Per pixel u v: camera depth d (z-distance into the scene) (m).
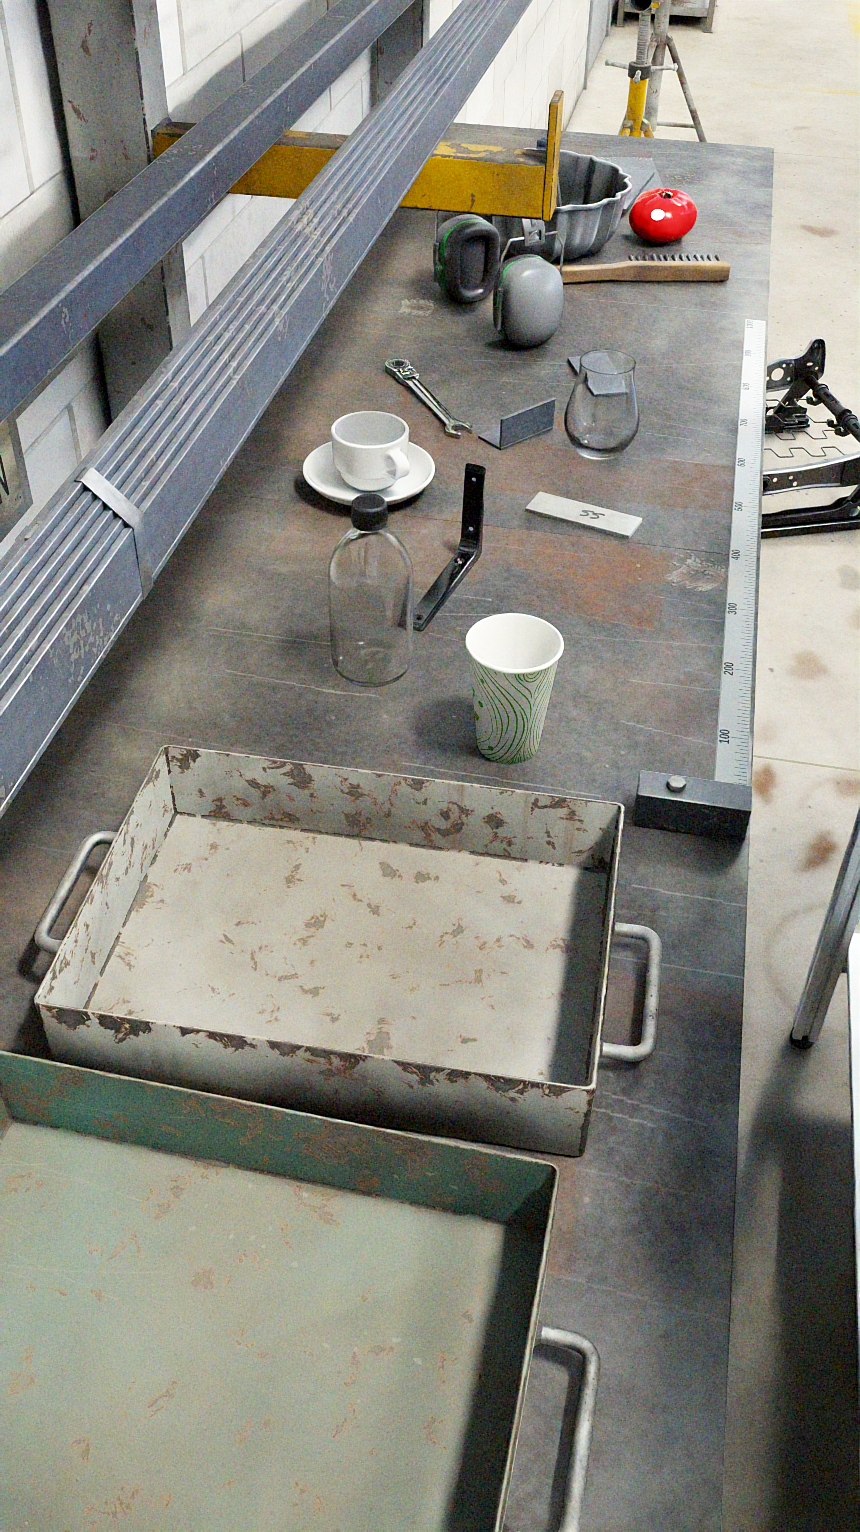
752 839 2.335
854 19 6.847
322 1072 0.844
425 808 1.035
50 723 0.571
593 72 5.996
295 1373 0.750
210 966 0.969
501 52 3.559
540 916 1.010
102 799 1.103
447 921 1.004
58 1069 0.819
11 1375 0.746
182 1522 0.690
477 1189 0.803
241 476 1.500
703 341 1.786
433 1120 0.858
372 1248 0.807
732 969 0.977
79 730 1.168
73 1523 0.689
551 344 1.771
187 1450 0.717
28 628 0.556
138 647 1.259
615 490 1.489
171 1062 0.867
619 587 1.346
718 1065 0.914
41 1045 0.918
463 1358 0.757
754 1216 1.795
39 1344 0.759
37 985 0.957
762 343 1.782
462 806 1.027
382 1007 0.943
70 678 0.584
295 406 1.628
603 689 1.222
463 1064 0.908
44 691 0.560
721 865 1.057
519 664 1.145
